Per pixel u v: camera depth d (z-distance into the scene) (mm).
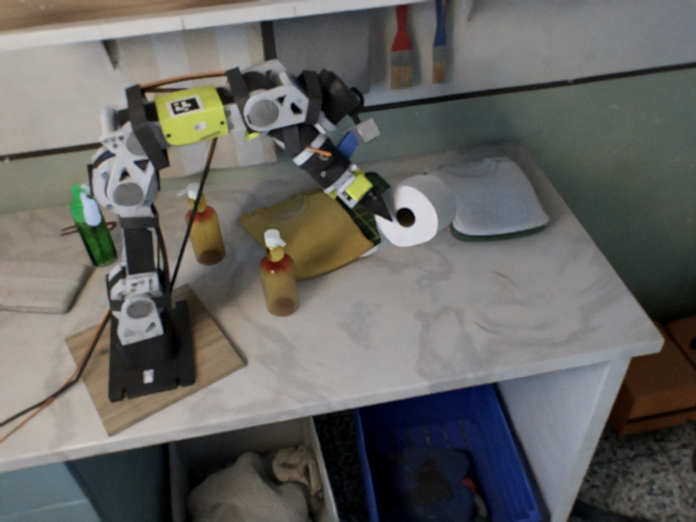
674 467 1811
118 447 950
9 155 1275
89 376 1009
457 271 1163
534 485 1590
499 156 1426
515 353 1020
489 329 1059
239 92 785
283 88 784
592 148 1533
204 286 1164
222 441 1797
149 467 1496
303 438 1888
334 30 1164
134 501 1327
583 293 1109
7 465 930
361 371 1008
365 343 1049
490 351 1025
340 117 855
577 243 1204
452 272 1162
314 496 1726
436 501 1681
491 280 1142
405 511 1702
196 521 1586
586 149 1532
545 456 1486
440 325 1070
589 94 1429
